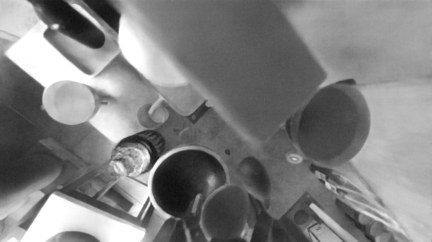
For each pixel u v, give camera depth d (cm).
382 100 22.8
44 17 26.6
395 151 28.6
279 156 51.7
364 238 62.4
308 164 53.9
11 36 49.6
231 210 14.0
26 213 108.6
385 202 47.9
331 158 18.7
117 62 40.7
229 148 48.5
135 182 108.8
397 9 14.6
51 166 99.9
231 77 5.4
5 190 75.7
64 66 38.9
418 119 20.9
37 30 37.1
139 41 13.5
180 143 45.9
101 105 41.3
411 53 16.3
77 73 39.5
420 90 18.2
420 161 26.0
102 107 41.4
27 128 112.1
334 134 20.0
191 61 5.1
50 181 101.9
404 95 20.0
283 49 5.5
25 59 37.4
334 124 20.2
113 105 41.8
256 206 13.3
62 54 36.7
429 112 19.3
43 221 41.3
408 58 16.8
